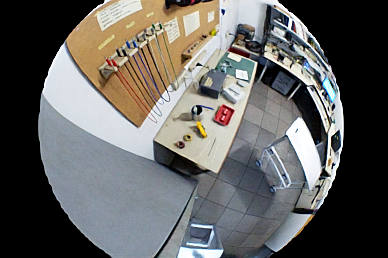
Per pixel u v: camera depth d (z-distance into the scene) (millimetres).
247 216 1303
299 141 786
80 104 285
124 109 502
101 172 171
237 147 1726
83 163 140
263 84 2126
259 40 1743
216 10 721
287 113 1848
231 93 948
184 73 847
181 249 615
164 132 934
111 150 382
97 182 129
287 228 782
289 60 1431
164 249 72
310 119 1738
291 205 1189
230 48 1410
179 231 132
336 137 581
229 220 1320
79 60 191
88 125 353
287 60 1428
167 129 941
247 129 1813
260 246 926
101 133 436
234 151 1709
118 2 137
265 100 1984
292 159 1527
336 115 787
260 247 908
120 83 414
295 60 1325
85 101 304
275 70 1894
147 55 466
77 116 287
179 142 877
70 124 225
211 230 1280
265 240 980
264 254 688
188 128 930
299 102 1915
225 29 1244
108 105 422
